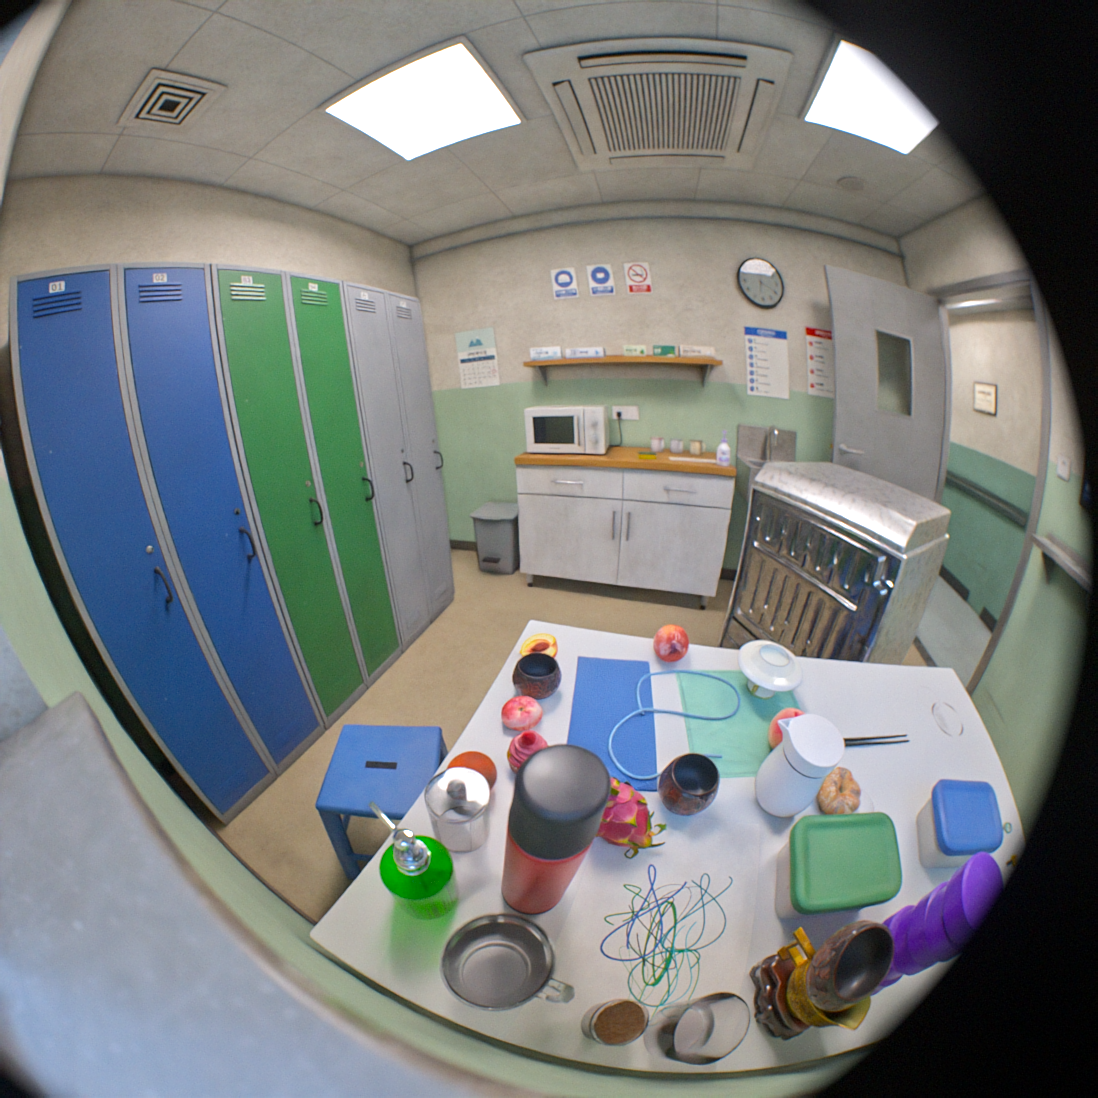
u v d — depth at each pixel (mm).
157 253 934
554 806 197
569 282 1880
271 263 1398
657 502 1765
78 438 622
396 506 1761
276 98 580
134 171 663
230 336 929
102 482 696
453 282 2255
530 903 263
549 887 236
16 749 100
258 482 1113
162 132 533
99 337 603
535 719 544
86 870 60
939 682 232
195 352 847
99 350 614
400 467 1755
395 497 1747
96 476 680
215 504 992
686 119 544
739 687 508
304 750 1381
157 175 758
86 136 347
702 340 1612
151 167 692
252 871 821
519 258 1960
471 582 2597
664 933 211
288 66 437
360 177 1255
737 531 1918
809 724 277
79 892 51
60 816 76
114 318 621
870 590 581
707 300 1483
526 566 2329
